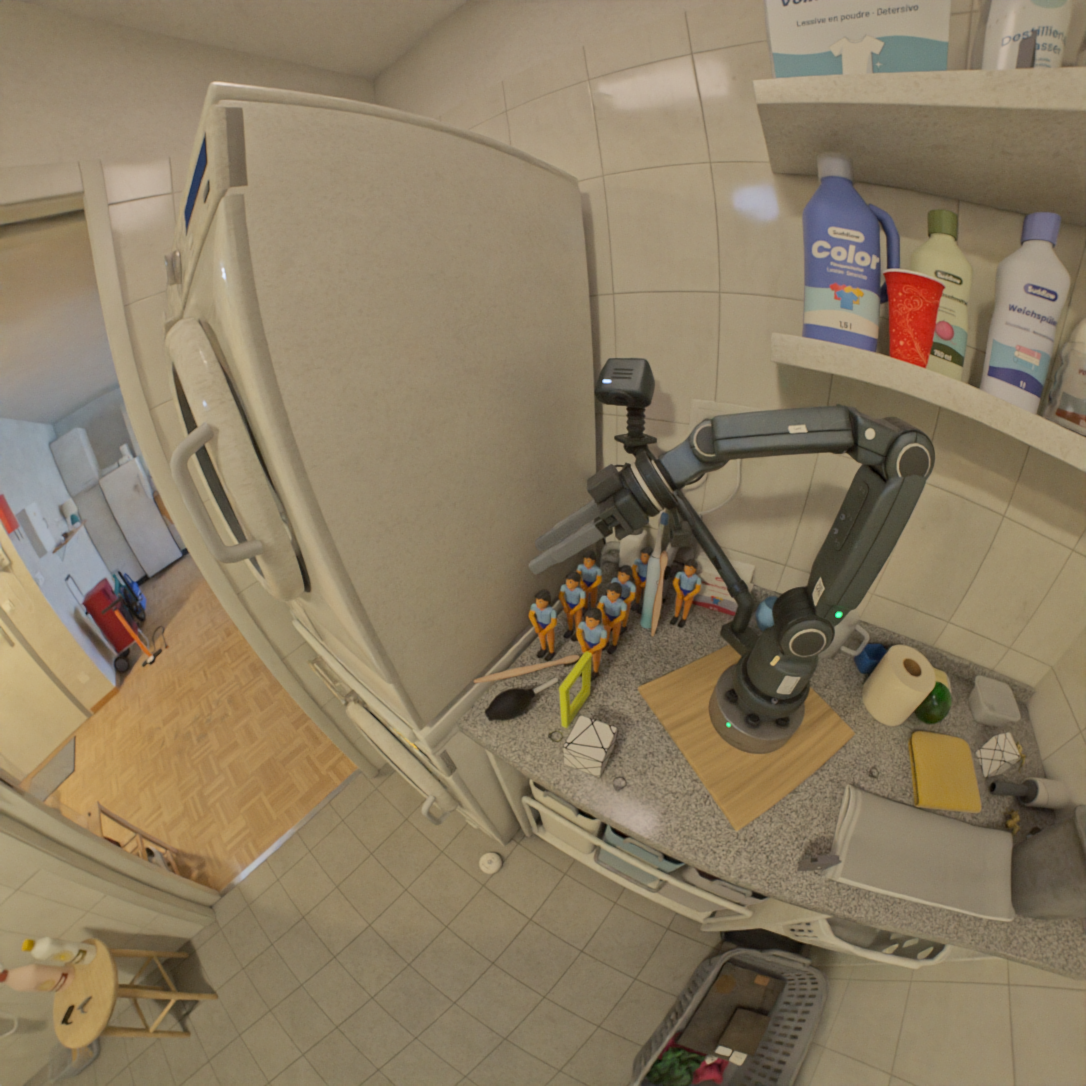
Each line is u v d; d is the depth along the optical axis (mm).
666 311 519
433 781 784
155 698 1624
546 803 785
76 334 776
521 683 611
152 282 330
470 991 648
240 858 942
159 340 408
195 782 1198
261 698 1667
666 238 434
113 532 2526
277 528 339
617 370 499
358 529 356
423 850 1068
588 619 528
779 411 247
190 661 1919
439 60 278
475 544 516
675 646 639
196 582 2838
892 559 480
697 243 413
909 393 228
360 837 1097
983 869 148
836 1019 253
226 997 430
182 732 1435
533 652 667
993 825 185
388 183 216
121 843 638
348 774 1323
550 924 838
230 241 147
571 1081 367
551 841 1008
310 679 992
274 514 329
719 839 358
